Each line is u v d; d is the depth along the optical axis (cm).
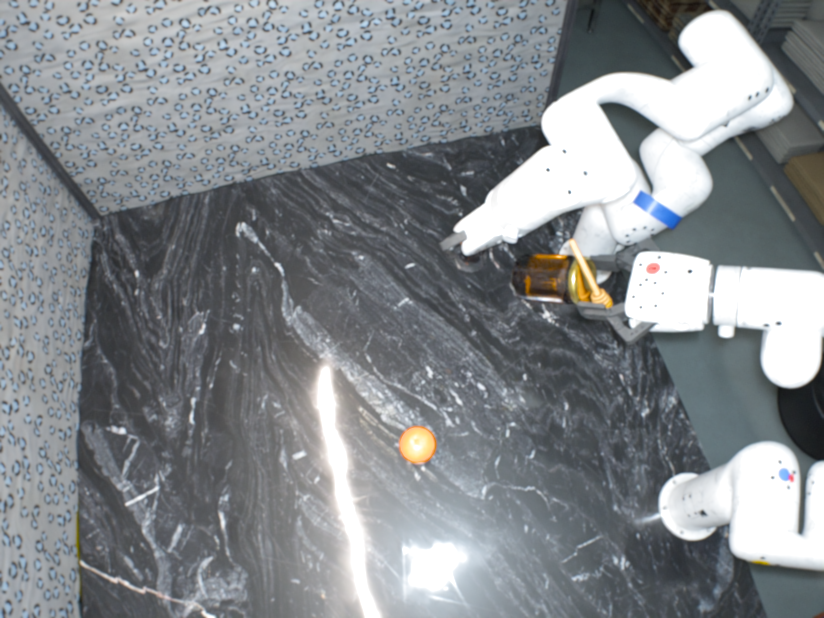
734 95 59.9
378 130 129.8
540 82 127.8
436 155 135.8
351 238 123.5
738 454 71.6
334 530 92.4
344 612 85.5
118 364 108.8
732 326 62.1
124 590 86.4
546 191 56.8
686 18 255.5
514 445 99.4
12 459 77.8
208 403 104.4
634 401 103.0
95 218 126.8
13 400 82.7
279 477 97.1
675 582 86.0
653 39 289.0
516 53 117.7
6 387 81.1
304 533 92.1
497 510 93.6
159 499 94.9
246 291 117.1
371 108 123.2
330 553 90.4
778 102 68.1
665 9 267.7
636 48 284.0
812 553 58.4
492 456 98.5
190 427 101.9
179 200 130.7
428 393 104.9
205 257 121.8
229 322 113.3
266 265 120.3
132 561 89.1
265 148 125.9
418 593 87.0
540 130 139.9
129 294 117.3
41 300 97.7
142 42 92.7
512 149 136.5
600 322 111.7
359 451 99.4
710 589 85.0
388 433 101.1
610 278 116.9
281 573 88.7
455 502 94.5
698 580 85.9
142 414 103.3
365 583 87.9
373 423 102.1
